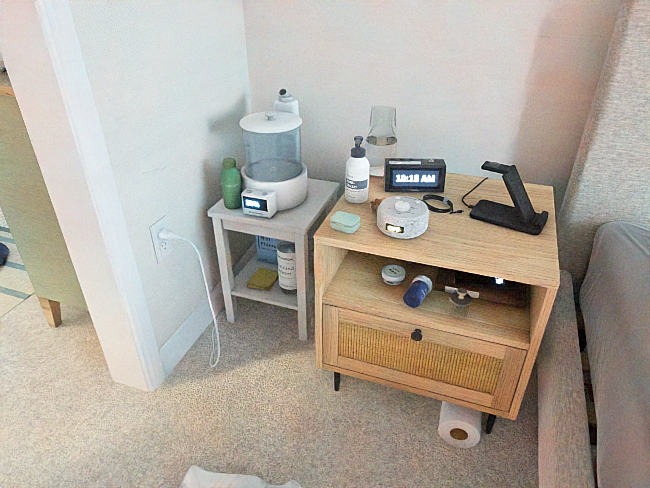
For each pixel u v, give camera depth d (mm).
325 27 1422
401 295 1159
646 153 1188
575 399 1025
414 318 1093
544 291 970
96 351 1504
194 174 1391
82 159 997
